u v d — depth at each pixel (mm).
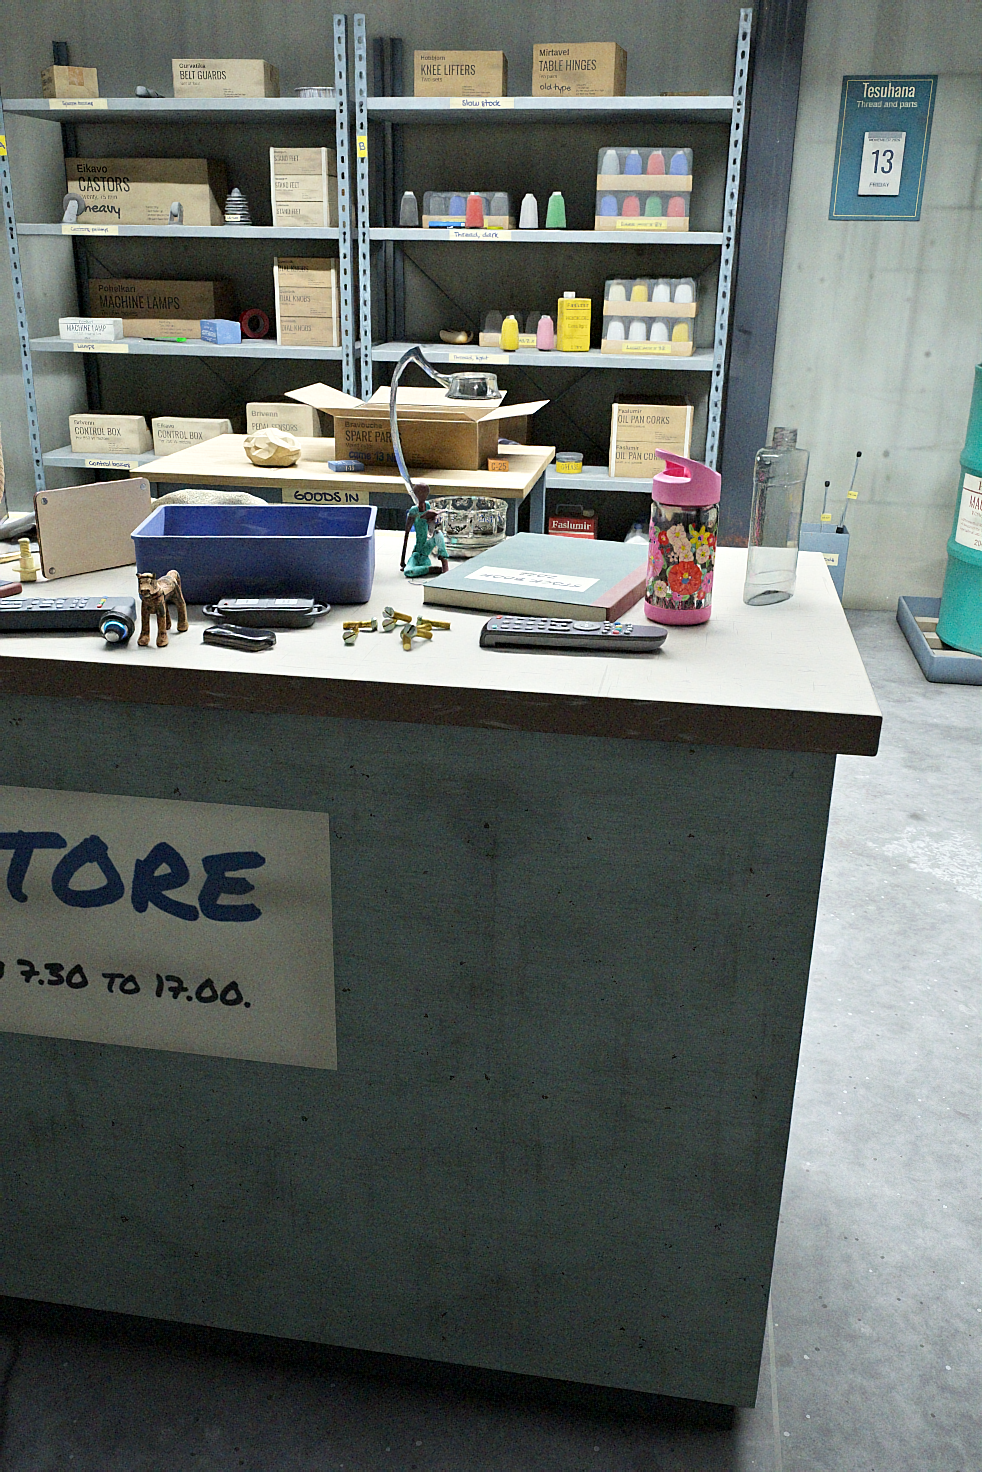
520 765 1168
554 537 1590
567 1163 1321
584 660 1192
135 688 1172
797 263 4352
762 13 3975
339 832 1225
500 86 3945
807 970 1194
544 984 1248
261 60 4028
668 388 4571
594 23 4195
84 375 4918
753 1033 1228
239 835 1245
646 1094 1274
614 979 1232
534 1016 1263
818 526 4437
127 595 1387
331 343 4310
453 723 1131
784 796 1135
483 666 1171
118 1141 1414
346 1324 1455
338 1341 1467
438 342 4567
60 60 4504
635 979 1228
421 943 1254
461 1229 1376
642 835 1172
